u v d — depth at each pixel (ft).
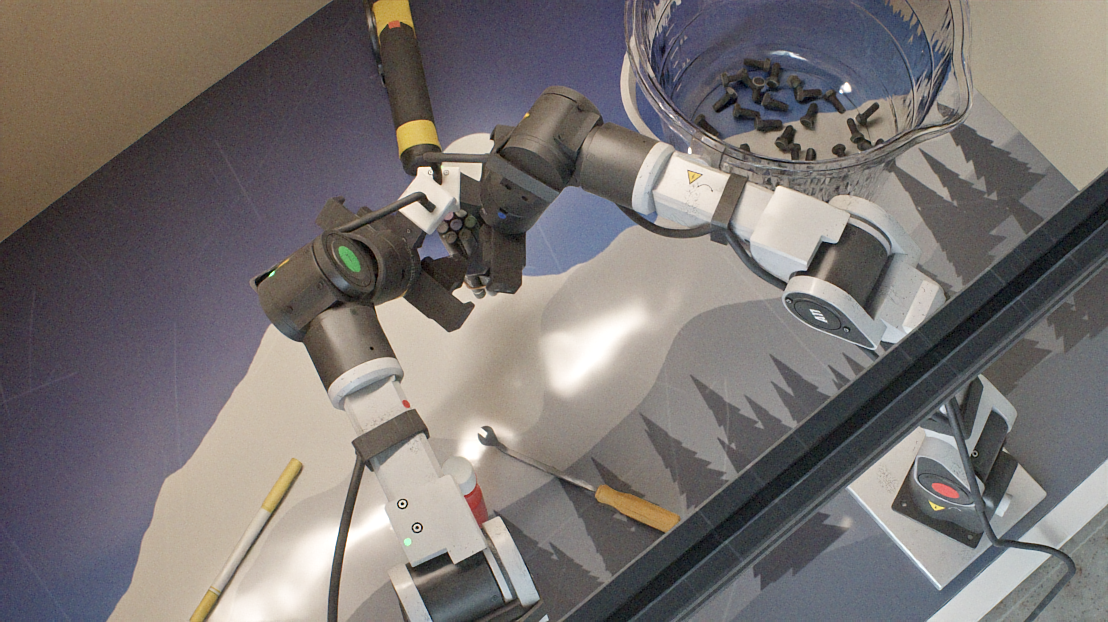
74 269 6.018
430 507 4.327
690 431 5.889
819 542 5.778
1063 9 5.552
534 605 4.390
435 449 5.844
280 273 4.517
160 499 5.760
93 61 5.657
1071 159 6.118
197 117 6.219
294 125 6.217
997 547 5.788
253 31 6.185
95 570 5.675
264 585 5.678
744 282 6.066
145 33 5.745
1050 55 5.792
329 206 4.979
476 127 6.231
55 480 5.770
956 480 5.283
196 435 5.836
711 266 6.082
